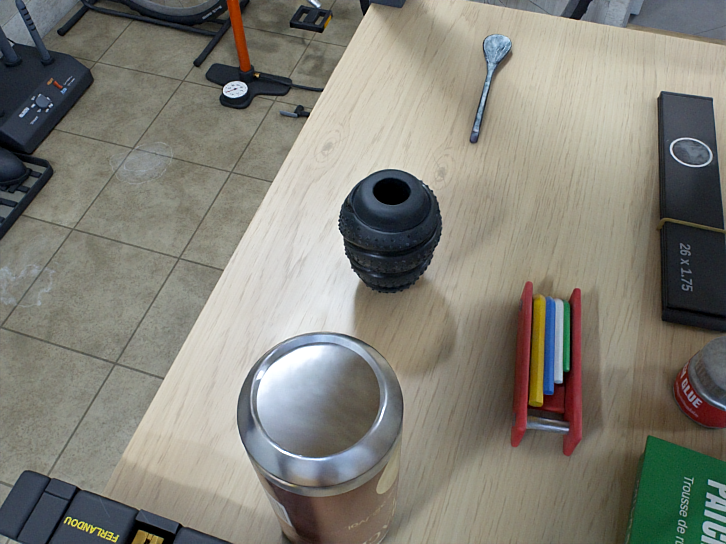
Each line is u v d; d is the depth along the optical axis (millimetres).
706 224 478
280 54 2094
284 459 239
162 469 394
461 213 504
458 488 385
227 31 2167
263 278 472
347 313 454
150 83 2023
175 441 404
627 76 591
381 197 431
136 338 1512
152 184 1784
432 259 479
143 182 1788
